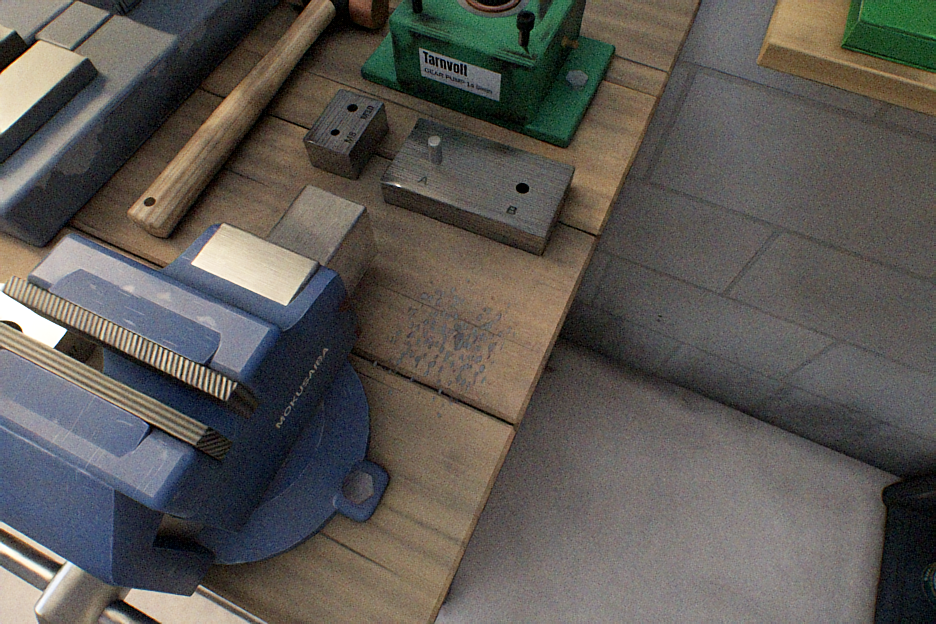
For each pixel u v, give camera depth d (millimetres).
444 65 438
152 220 399
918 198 662
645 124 472
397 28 428
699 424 1277
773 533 1174
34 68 412
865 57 334
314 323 281
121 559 213
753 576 1137
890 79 330
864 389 1016
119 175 444
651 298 1066
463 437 353
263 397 228
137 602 1111
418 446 350
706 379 1232
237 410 212
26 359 209
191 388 216
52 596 245
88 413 201
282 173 446
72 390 204
